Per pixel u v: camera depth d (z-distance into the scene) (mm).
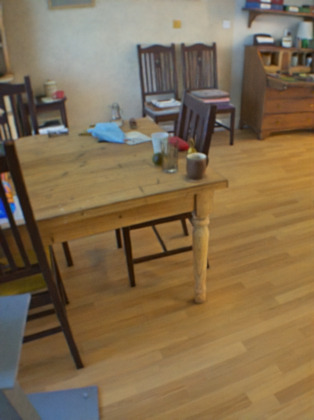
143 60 3502
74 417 1378
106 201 1319
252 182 3232
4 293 1305
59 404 1419
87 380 1542
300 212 2833
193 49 3596
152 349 1710
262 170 3464
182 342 1754
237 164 3555
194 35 3581
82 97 3433
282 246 2446
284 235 2556
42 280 1375
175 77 3650
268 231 2588
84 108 3510
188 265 2240
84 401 1443
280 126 4207
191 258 2298
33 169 1553
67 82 3272
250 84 4028
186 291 2050
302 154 3889
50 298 1375
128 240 1859
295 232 2594
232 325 1859
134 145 1806
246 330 1835
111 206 1316
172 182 1463
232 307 1964
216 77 3851
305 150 4002
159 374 1597
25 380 1508
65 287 2025
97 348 1692
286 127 4257
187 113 1908
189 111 1879
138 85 3640
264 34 3834
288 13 3606
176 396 1510
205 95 3542
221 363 1663
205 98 3541
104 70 3378
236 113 4409
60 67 3153
